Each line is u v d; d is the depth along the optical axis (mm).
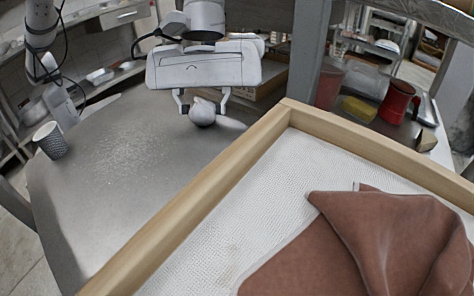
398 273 112
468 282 81
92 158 294
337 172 194
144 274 117
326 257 134
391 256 122
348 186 181
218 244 145
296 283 122
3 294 417
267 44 2325
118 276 99
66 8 1121
